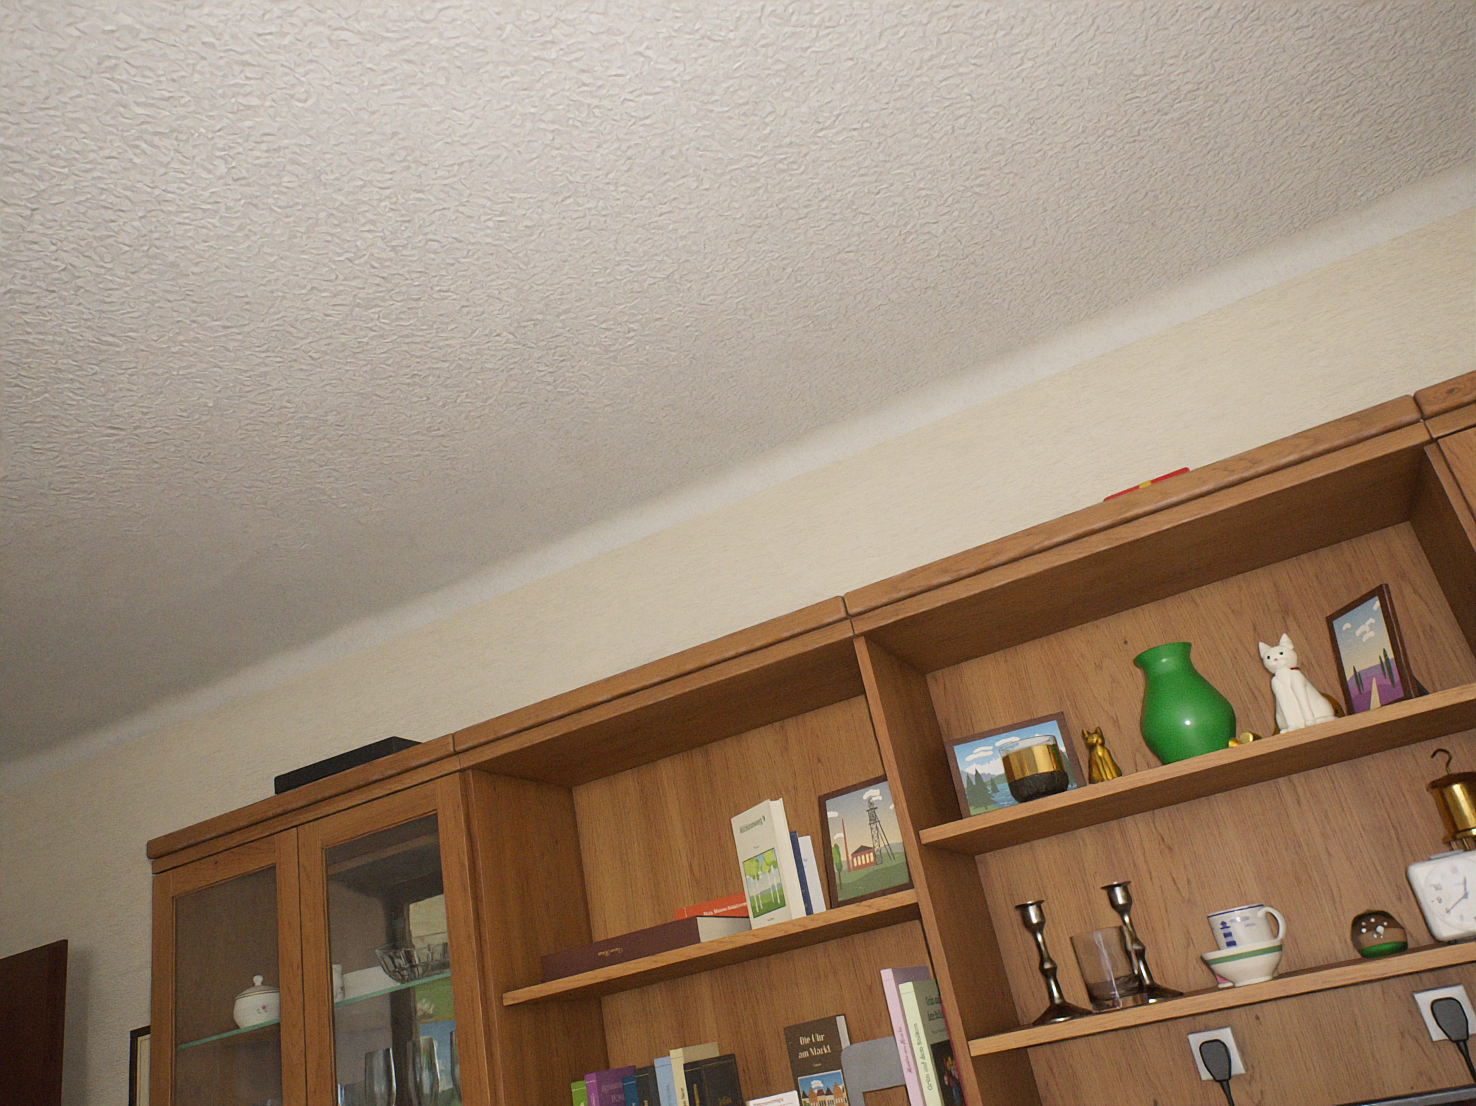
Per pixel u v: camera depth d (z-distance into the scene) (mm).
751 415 2287
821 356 2140
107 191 1467
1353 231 2071
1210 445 2087
